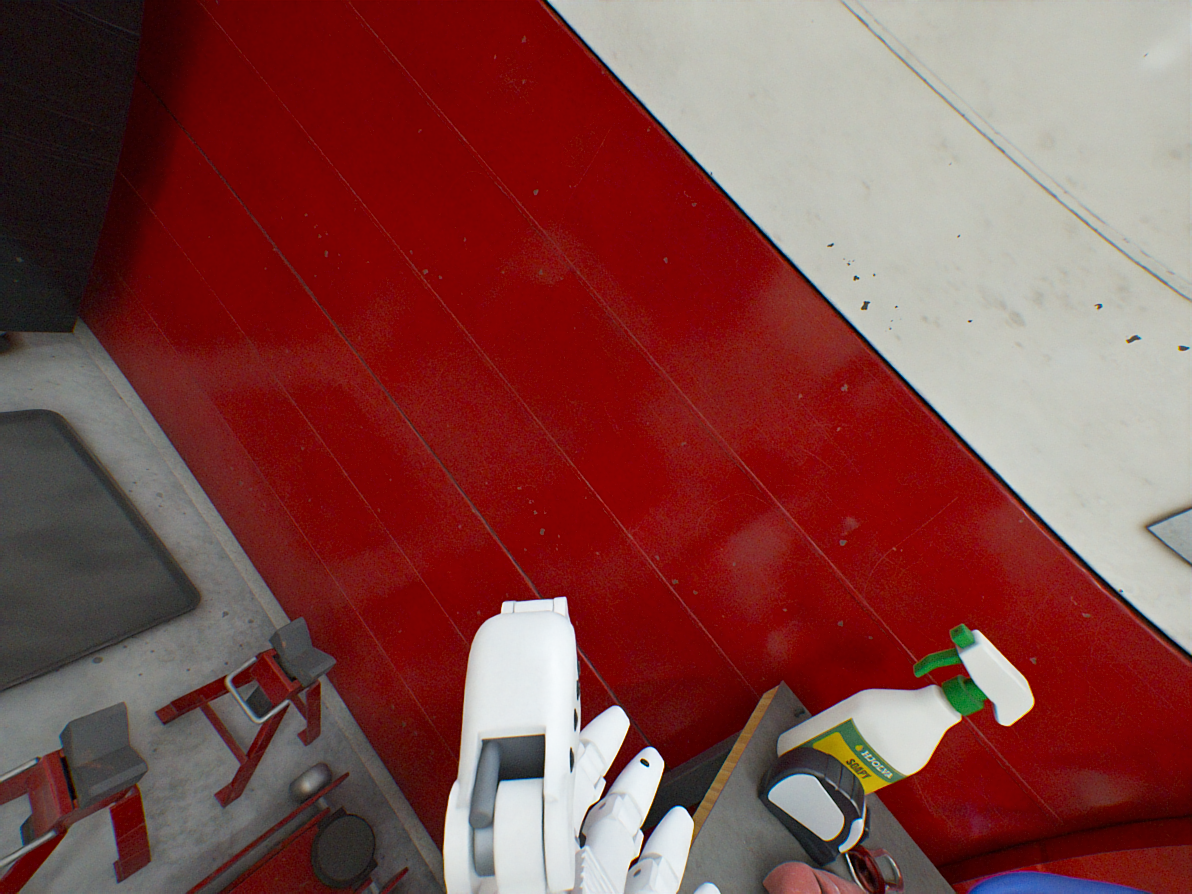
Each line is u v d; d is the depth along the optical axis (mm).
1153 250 611
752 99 748
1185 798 691
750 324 799
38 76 1062
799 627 846
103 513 1343
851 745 672
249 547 1453
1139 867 696
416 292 1061
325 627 1371
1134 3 599
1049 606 703
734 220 785
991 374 686
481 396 1037
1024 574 708
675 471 890
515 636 117
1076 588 688
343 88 1050
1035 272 651
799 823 655
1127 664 683
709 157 785
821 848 651
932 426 723
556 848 91
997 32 635
